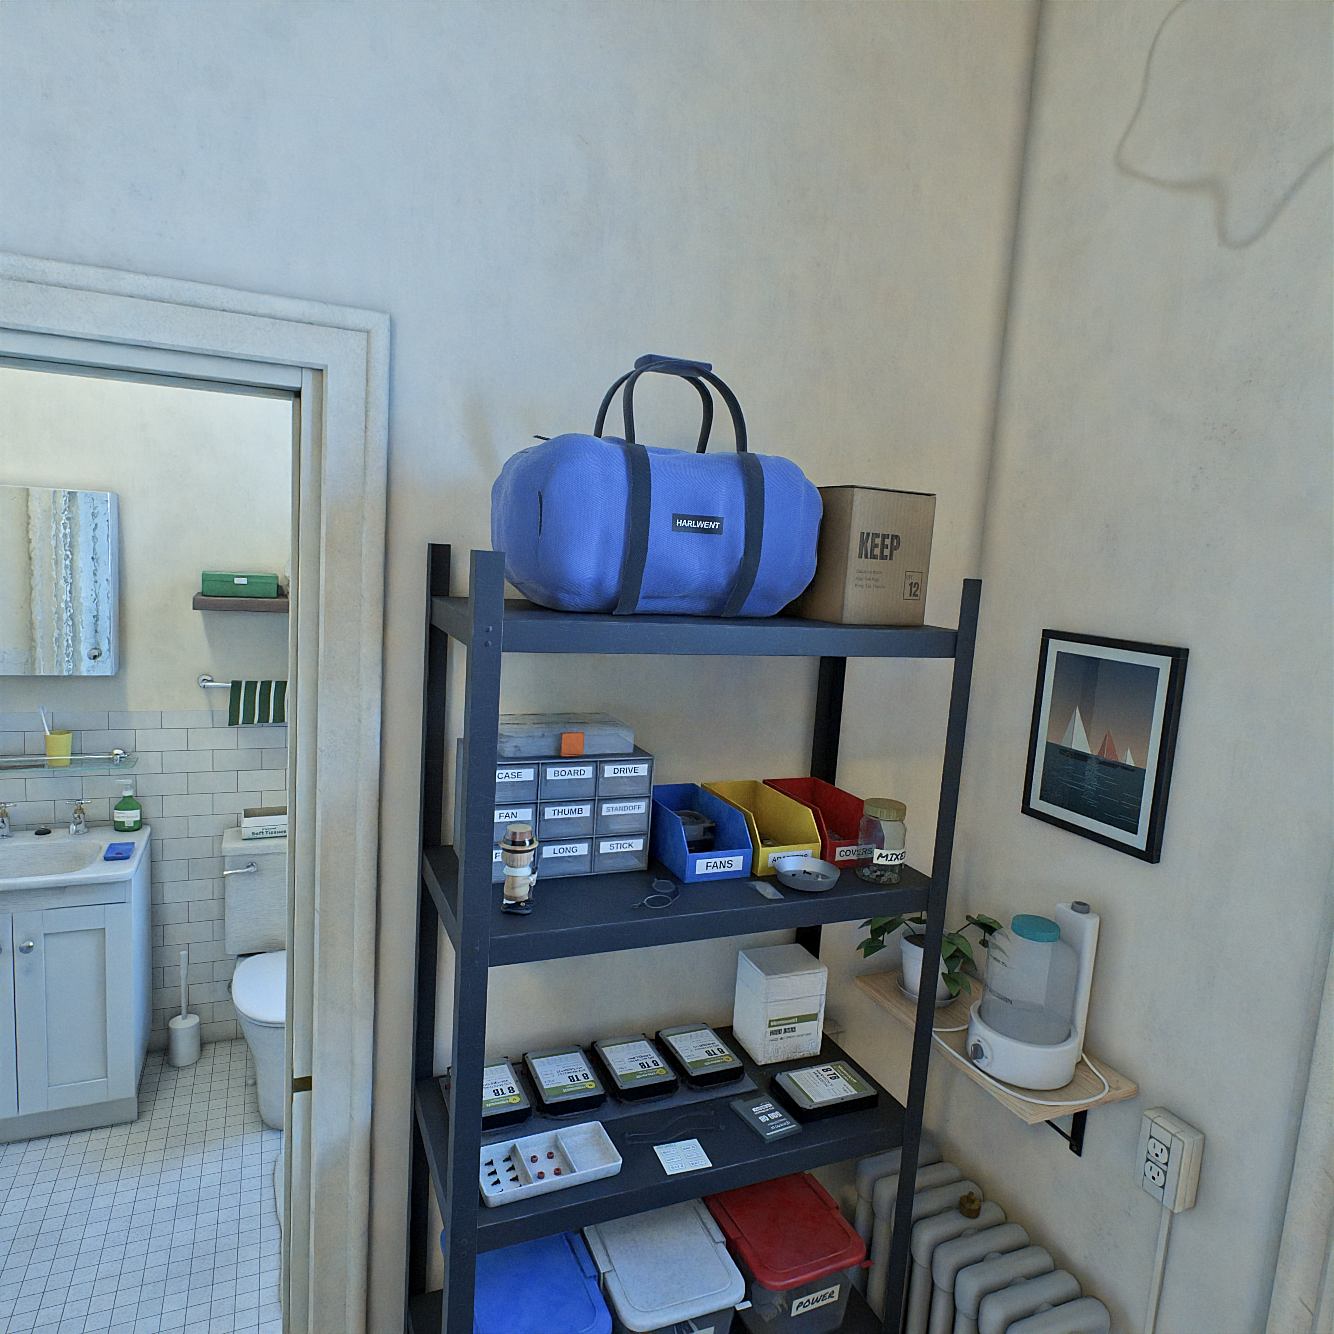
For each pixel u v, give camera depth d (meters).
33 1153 2.585
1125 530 1.514
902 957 1.736
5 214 1.128
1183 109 1.423
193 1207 2.423
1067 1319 1.447
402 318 1.328
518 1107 1.383
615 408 1.477
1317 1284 1.210
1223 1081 1.351
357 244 1.290
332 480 1.310
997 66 1.672
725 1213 1.571
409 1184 1.493
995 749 1.781
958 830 1.875
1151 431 1.470
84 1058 2.641
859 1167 1.789
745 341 1.551
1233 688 1.342
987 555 1.805
